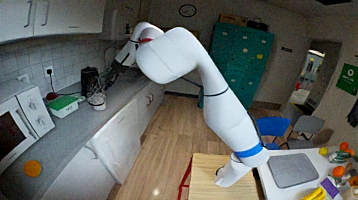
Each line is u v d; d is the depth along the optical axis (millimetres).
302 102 3492
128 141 1004
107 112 695
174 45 190
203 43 2370
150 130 1793
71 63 930
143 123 1490
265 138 1804
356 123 756
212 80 227
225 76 2168
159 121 2021
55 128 481
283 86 2443
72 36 844
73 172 418
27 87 338
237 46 1902
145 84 1197
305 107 3114
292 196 366
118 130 813
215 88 235
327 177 410
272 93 2554
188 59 202
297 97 3907
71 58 913
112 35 1148
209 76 224
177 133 1802
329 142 1161
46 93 726
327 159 561
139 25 416
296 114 2653
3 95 242
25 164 227
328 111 1359
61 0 362
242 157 321
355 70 829
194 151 1507
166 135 1737
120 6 1301
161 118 2103
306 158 611
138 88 1066
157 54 194
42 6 285
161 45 193
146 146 1496
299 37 1894
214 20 2126
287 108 2937
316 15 1398
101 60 1348
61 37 736
